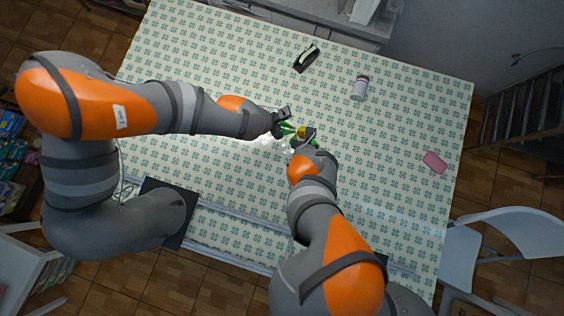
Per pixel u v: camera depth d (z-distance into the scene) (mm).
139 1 1825
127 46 2036
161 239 908
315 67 1104
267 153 1034
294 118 1062
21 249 1319
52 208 470
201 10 1150
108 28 2063
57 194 437
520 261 1765
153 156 1028
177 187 971
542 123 1375
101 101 340
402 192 1010
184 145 1037
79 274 1727
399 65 1109
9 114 1453
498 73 1683
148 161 1024
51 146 410
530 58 1482
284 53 1115
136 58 1105
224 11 1150
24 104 307
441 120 1065
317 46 1122
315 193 493
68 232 513
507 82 1734
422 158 1026
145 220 679
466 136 1924
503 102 1708
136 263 1743
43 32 2052
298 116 1063
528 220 1039
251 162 1027
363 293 291
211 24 1138
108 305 1694
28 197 1701
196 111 492
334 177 591
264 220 957
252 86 1086
